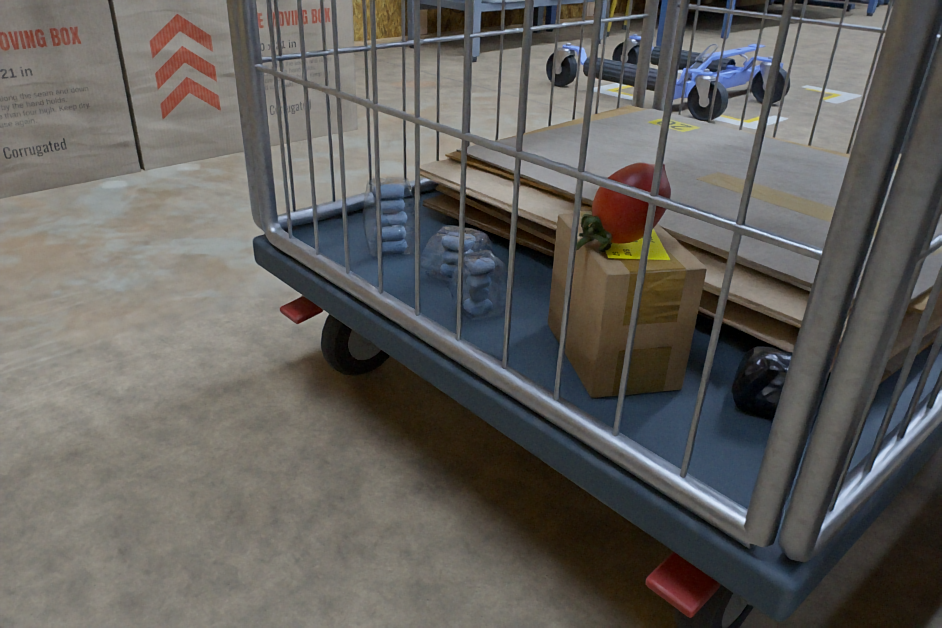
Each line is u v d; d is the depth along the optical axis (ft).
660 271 1.936
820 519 1.465
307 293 2.819
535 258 2.928
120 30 5.349
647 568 2.445
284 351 3.567
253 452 2.912
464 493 2.737
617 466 1.851
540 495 2.736
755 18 15.018
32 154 5.275
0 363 3.421
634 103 4.415
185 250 4.550
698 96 7.595
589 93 1.575
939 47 1.060
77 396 3.210
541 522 2.617
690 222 2.602
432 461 2.889
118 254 4.484
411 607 2.289
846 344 1.296
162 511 2.623
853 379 1.303
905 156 1.136
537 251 2.988
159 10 5.472
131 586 2.336
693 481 1.697
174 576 2.374
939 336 1.713
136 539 2.506
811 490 1.433
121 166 5.717
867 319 1.249
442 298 2.615
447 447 2.965
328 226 3.167
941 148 1.096
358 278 2.570
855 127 3.636
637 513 1.814
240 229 4.864
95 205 5.173
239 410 3.149
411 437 3.016
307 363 3.479
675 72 1.412
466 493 2.737
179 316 3.840
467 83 1.856
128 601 2.286
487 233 3.139
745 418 2.037
